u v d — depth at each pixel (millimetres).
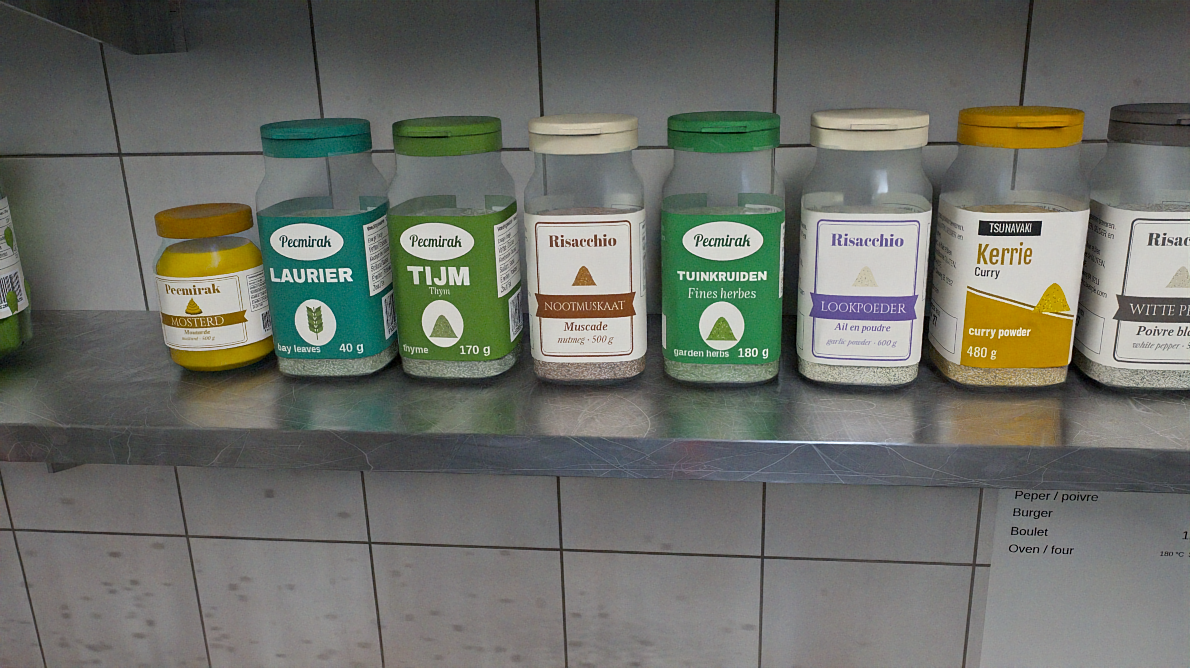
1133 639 929
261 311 758
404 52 842
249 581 1031
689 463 623
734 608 972
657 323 856
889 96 807
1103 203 710
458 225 682
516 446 634
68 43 875
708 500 939
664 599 978
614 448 626
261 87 867
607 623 995
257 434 654
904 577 939
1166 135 619
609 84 830
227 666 1069
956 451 600
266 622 1045
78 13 731
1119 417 631
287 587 1028
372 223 715
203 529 1018
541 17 820
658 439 621
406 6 830
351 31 842
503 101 845
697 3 802
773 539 943
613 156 849
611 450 627
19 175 920
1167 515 887
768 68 811
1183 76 776
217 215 725
